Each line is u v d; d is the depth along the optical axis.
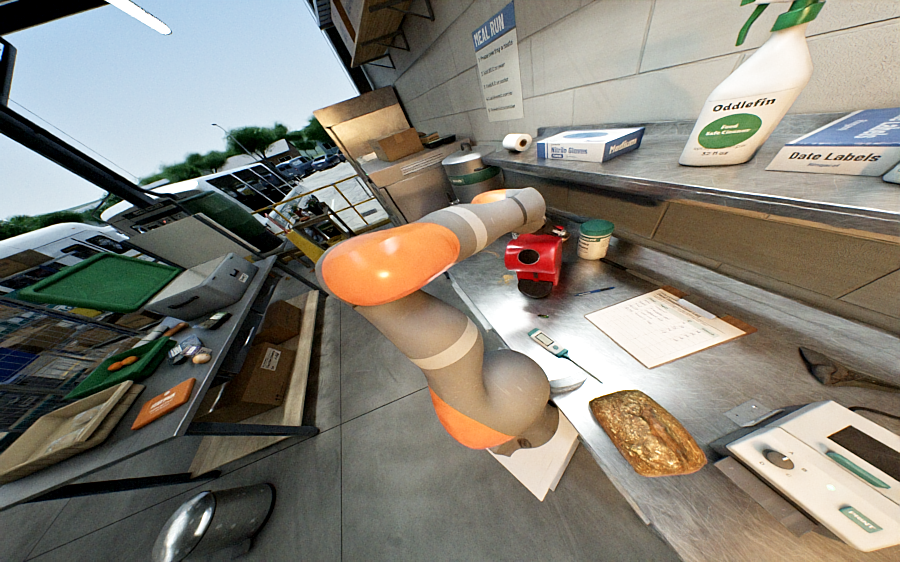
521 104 0.938
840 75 0.355
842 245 0.455
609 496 0.921
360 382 1.662
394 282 0.248
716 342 0.577
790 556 0.339
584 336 0.689
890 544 0.284
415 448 1.240
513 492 1.005
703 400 0.502
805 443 0.356
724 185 0.359
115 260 1.597
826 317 0.528
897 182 0.268
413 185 1.511
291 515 1.160
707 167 0.413
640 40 0.523
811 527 0.330
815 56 0.363
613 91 0.630
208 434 0.996
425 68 1.423
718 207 0.588
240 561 1.077
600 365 0.614
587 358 0.637
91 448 0.928
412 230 0.284
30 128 2.151
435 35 1.142
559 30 0.652
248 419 1.496
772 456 0.352
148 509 1.377
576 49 0.645
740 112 0.343
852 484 0.317
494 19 0.806
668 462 0.406
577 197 0.990
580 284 0.848
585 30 0.600
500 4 0.755
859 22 0.322
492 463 1.101
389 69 1.947
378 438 1.331
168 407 0.959
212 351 1.227
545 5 0.644
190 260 1.998
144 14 1.671
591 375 0.601
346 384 1.681
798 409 0.408
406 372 1.621
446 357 0.331
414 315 0.346
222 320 1.467
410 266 0.254
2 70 2.184
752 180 0.349
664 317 0.663
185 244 1.898
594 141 0.552
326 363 1.896
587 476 0.981
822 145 0.305
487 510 0.984
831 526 0.309
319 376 1.809
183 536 0.943
